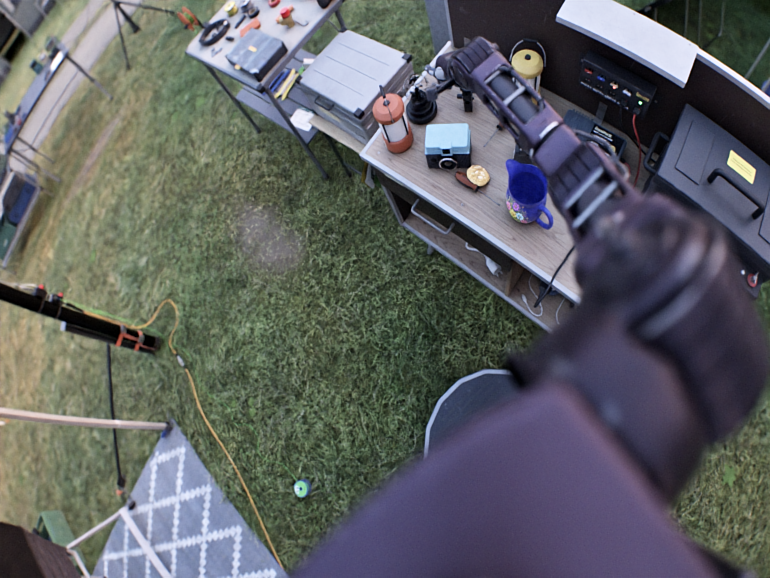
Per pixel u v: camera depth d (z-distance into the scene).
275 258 1.947
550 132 0.460
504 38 0.942
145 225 2.320
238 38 1.472
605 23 0.636
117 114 2.911
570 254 0.859
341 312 1.762
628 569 0.095
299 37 1.352
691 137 0.620
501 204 0.936
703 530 1.121
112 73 3.242
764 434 1.138
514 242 0.902
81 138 3.048
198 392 1.852
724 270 0.126
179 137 2.451
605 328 0.148
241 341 1.868
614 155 0.405
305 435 1.655
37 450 2.104
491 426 0.121
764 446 1.124
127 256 2.286
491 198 0.947
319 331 1.766
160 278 2.132
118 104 2.968
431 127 0.942
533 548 0.106
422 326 1.663
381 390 1.630
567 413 0.115
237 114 2.358
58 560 1.151
